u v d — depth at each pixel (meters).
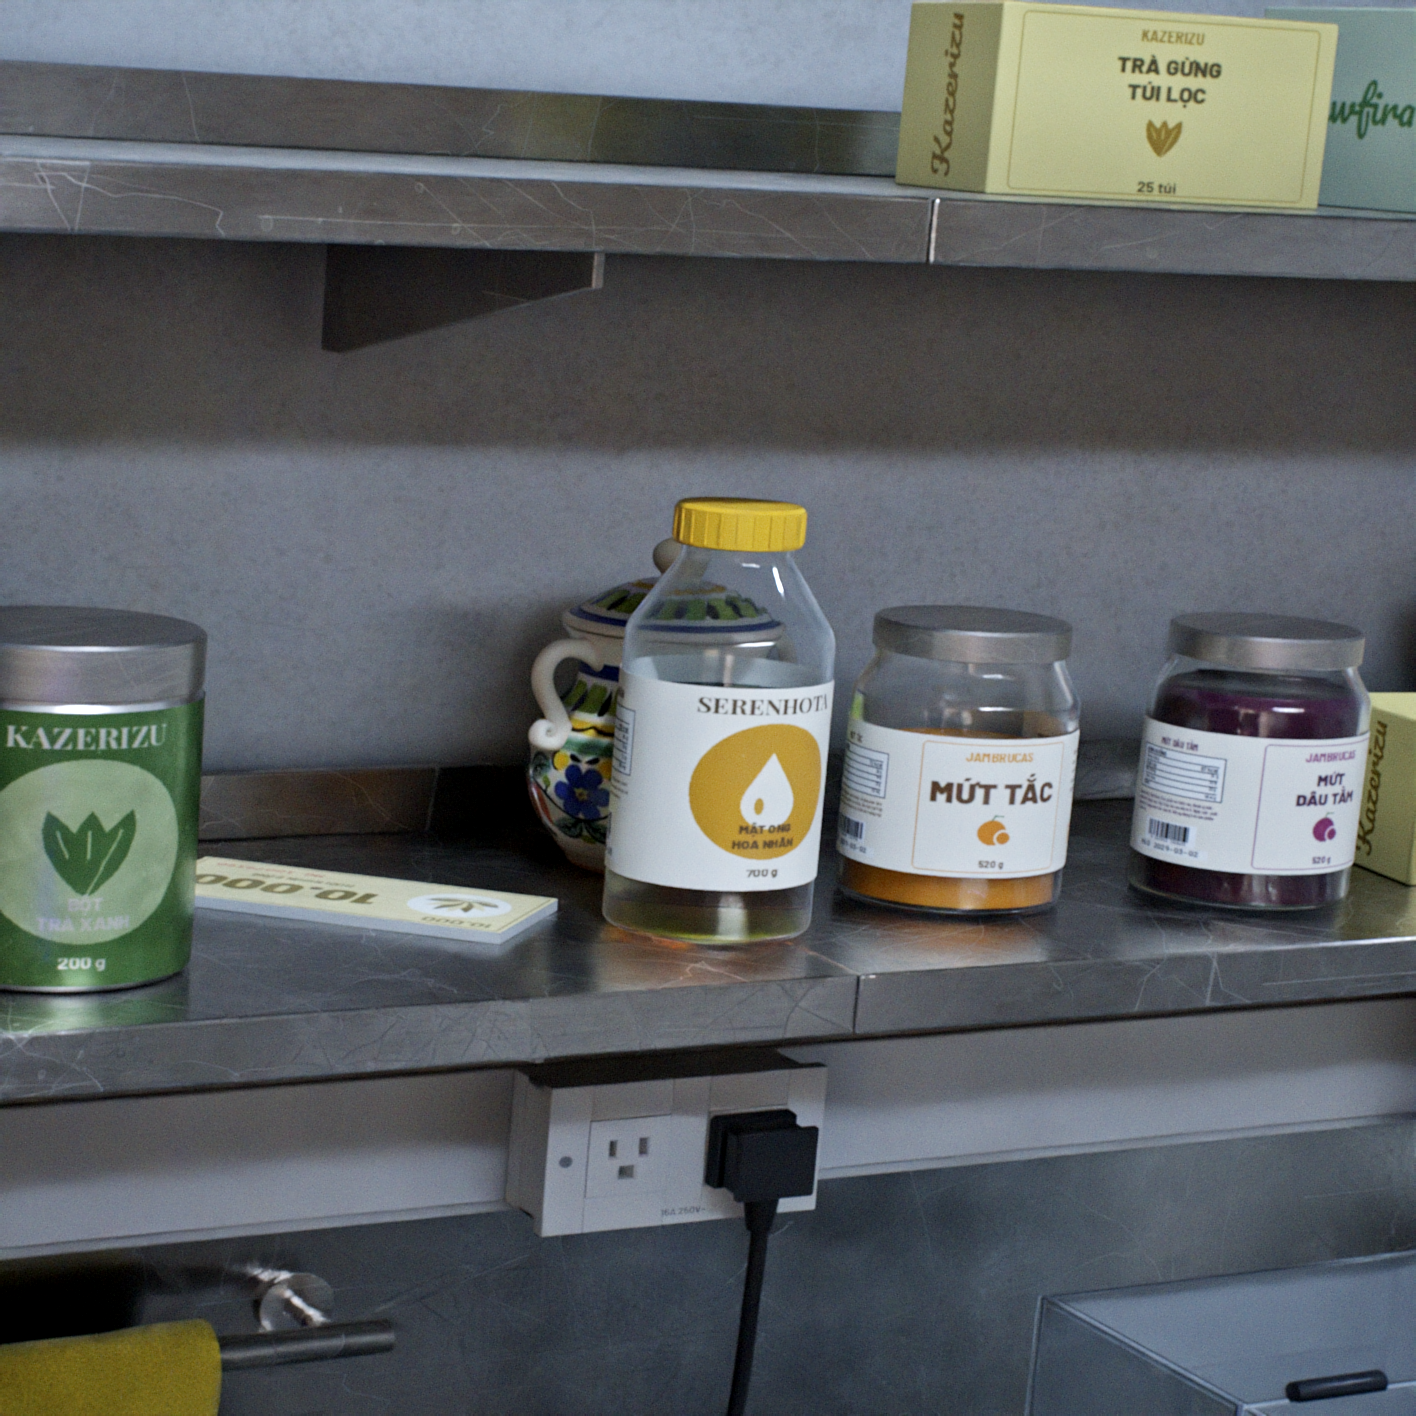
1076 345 1.513
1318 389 1.575
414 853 1.372
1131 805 1.552
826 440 1.469
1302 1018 1.610
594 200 1.107
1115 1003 1.274
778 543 1.234
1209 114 1.266
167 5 1.301
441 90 1.341
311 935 1.232
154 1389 1.357
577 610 1.351
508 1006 1.162
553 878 1.342
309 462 1.369
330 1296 1.449
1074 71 1.242
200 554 1.358
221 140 1.308
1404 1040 1.641
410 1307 1.472
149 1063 1.109
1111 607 1.553
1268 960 1.301
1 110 1.268
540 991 1.173
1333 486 1.592
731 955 1.238
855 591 1.493
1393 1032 1.637
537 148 1.365
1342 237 1.238
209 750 1.378
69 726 1.111
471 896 1.285
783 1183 1.423
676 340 1.427
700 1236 1.528
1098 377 1.522
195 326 1.335
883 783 1.311
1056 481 1.525
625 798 1.253
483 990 1.170
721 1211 1.446
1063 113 1.244
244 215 1.057
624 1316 1.520
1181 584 1.567
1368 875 1.434
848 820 1.331
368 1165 1.412
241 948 1.208
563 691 1.442
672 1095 1.422
